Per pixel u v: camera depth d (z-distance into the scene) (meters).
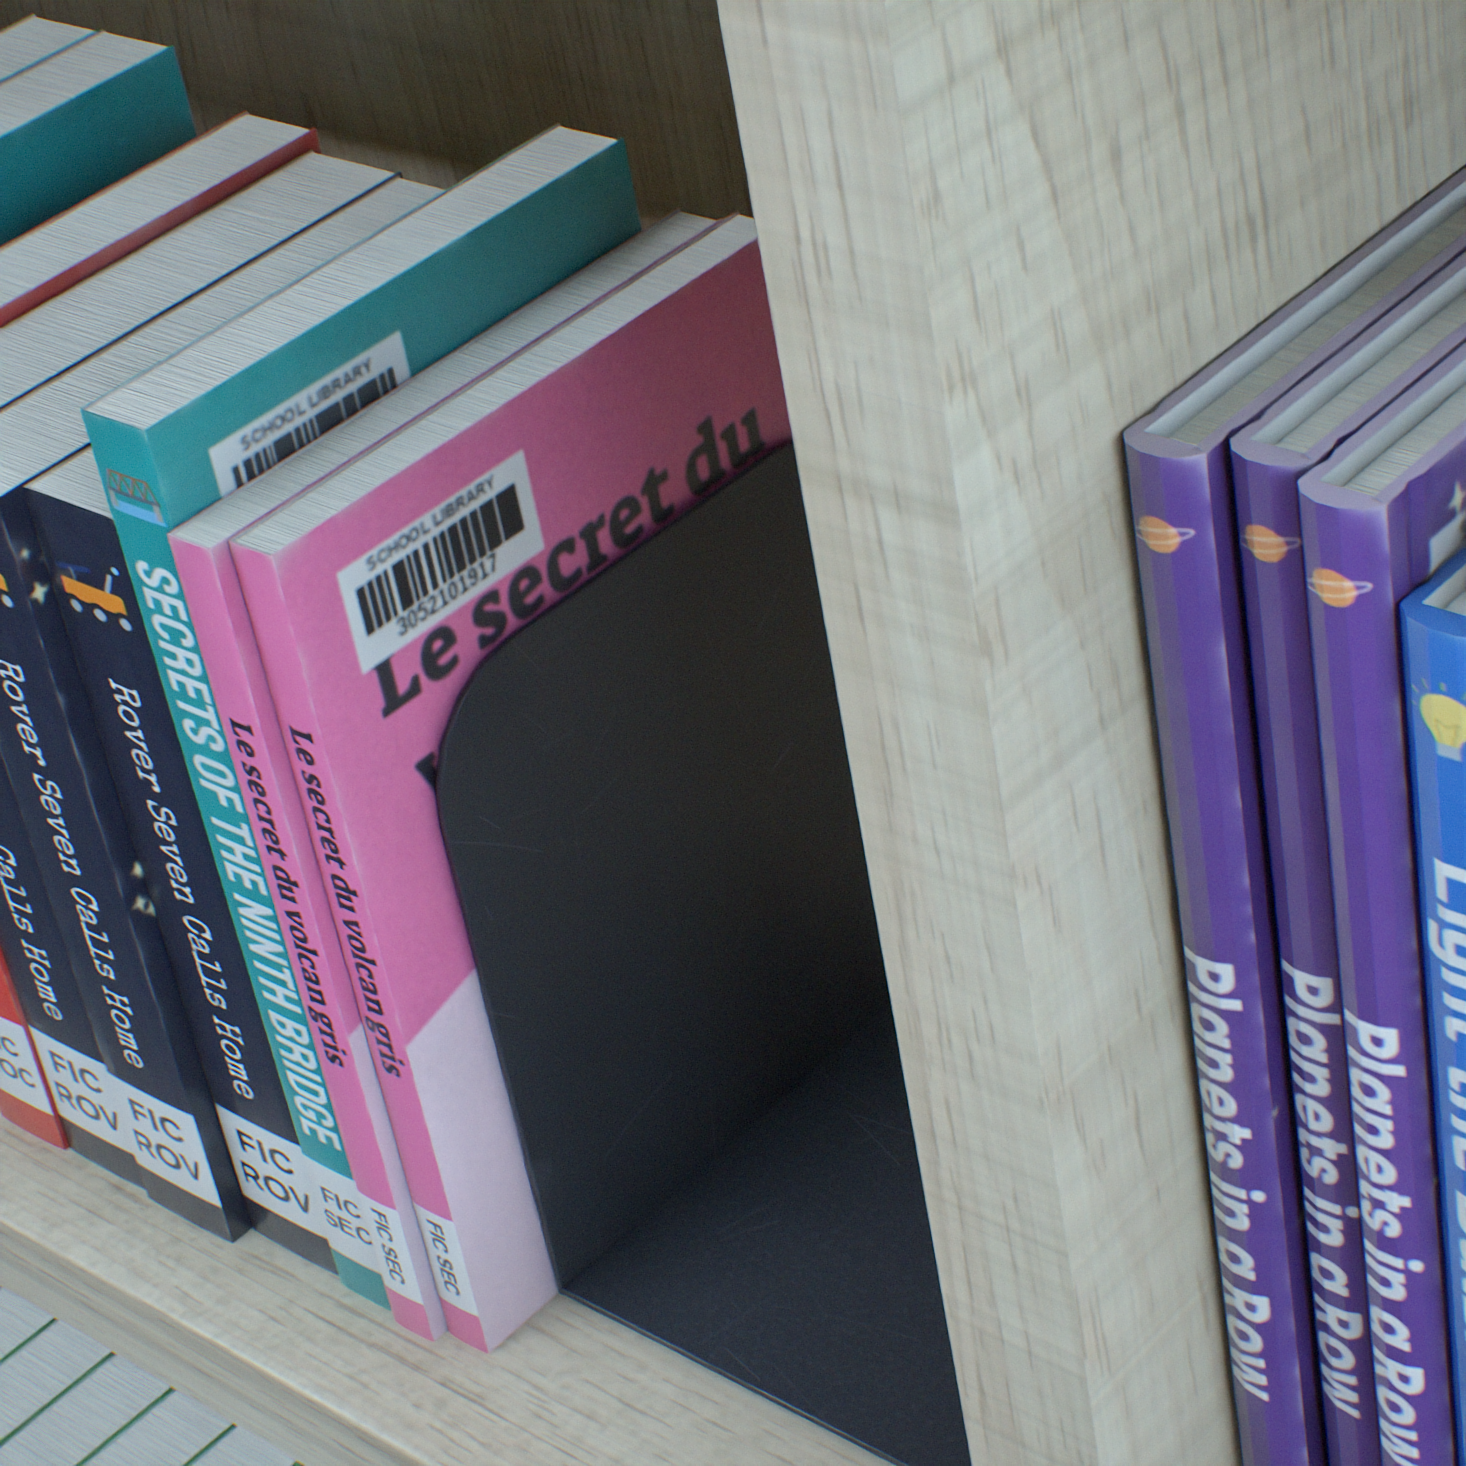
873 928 0.738
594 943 0.672
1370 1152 0.469
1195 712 0.449
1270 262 0.452
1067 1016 0.464
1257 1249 0.499
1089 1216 0.482
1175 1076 0.489
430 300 0.632
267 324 0.618
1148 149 0.426
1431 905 0.439
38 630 0.645
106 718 0.655
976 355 0.411
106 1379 0.933
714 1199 0.708
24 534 0.636
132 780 0.661
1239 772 0.454
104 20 1.014
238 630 0.603
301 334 0.612
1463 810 0.426
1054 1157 0.471
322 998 0.648
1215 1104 0.487
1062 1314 0.489
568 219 0.653
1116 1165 0.484
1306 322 0.456
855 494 0.428
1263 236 0.449
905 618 0.434
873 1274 0.682
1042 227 0.414
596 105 0.888
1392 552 0.416
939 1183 0.493
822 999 0.732
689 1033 0.702
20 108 0.744
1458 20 0.470
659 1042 0.695
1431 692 0.419
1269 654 0.440
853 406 0.420
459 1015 0.653
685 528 0.660
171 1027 0.696
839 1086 0.731
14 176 0.737
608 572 0.647
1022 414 0.421
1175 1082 0.489
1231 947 0.469
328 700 0.606
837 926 0.729
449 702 0.629
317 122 0.971
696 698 0.675
